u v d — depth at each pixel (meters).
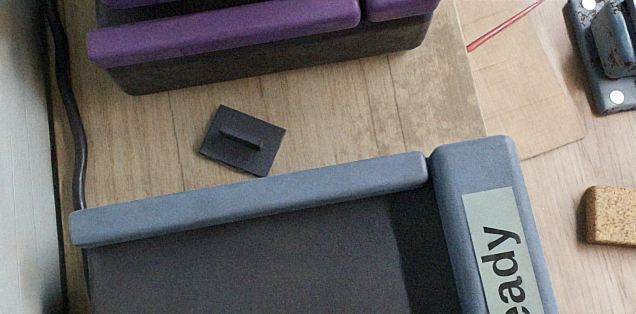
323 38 0.321
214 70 0.333
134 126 0.357
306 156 0.353
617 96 0.752
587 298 0.714
